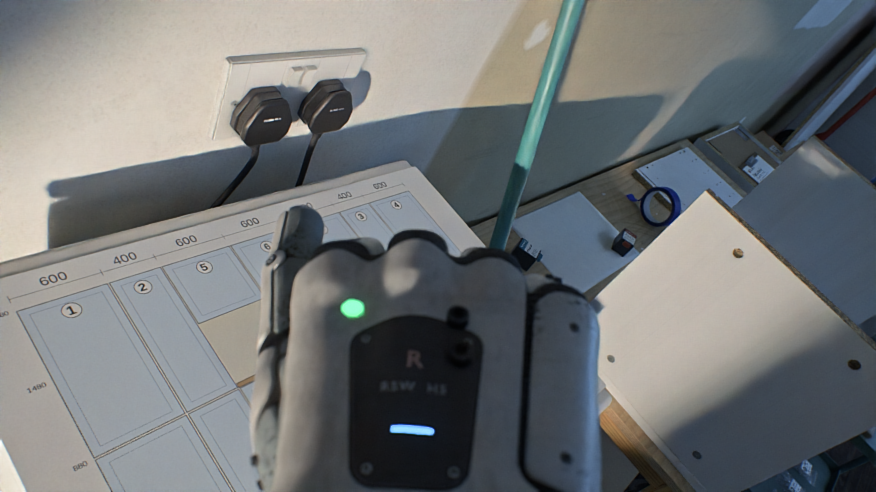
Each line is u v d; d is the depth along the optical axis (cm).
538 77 90.8
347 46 57.4
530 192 134.6
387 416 12.1
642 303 98.2
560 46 70.9
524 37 78.5
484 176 108.1
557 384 13.1
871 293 127.3
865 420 80.8
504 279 15.1
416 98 72.7
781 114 336.7
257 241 50.0
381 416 12.2
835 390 82.3
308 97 57.3
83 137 45.9
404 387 12.6
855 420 81.7
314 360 13.3
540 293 15.1
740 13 133.9
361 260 15.7
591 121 123.9
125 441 36.1
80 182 49.0
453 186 102.1
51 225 50.5
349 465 11.5
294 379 13.1
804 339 83.2
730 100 205.6
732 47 152.3
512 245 122.3
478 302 14.6
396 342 13.5
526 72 86.8
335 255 15.6
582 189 148.5
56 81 41.0
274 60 51.5
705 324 92.0
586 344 14.3
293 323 14.6
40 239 50.9
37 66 39.3
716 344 91.7
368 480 11.2
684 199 165.1
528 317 14.6
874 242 124.4
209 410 39.4
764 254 83.6
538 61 86.6
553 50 71.5
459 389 12.7
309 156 63.1
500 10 69.9
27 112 41.3
